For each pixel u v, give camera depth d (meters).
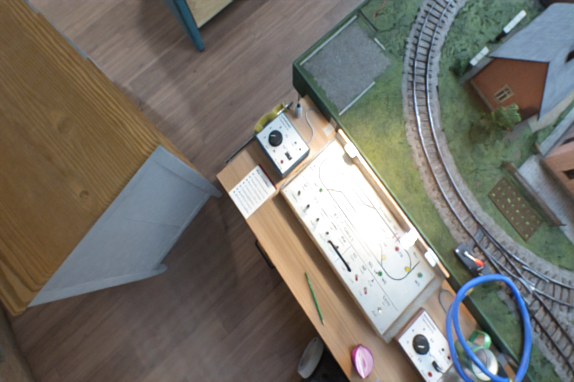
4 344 1.442
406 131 0.863
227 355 1.532
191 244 1.643
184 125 1.779
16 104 0.835
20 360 1.508
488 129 0.863
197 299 1.587
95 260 0.931
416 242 0.796
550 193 0.825
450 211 0.811
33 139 0.814
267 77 1.835
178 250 1.637
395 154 0.851
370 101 0.883
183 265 1.622
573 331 0.752
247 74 1.840
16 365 1.436
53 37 0.876
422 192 0.829
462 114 0.873
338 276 0.798
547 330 0.749
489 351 0.711
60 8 1.946
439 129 0.862
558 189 0.827
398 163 0.846
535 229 0.804
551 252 0.794
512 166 0.807
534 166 0.840
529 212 0.813
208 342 1.545
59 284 0.841
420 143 0.854
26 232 0.765
